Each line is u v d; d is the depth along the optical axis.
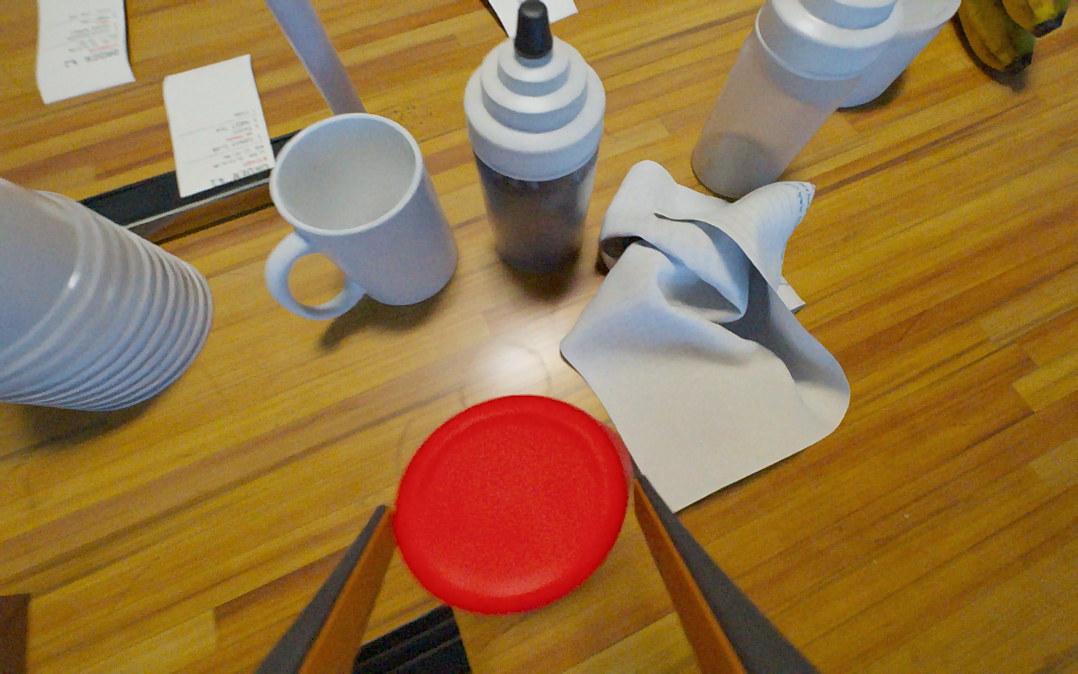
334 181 0.248
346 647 0.084
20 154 0.330
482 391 0.262
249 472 0.246
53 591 0.225
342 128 0.223
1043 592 0.223
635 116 0.341
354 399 0.261
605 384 0.263
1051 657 0.213
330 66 0.242
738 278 0.233
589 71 0.190
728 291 0.231
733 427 0.218
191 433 0.254
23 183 0.320
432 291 0.278
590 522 0.098
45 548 0.233
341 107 0.266
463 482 0.102
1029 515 0.236
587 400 0.260
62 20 0.372
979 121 0.337
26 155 0.329
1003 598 0.222
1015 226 0.303
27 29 0.380
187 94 0.343
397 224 0.204
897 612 0.220
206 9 0.388
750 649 0.066
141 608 0.222
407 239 0.218
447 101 0.347
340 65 0.248
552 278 0.290
